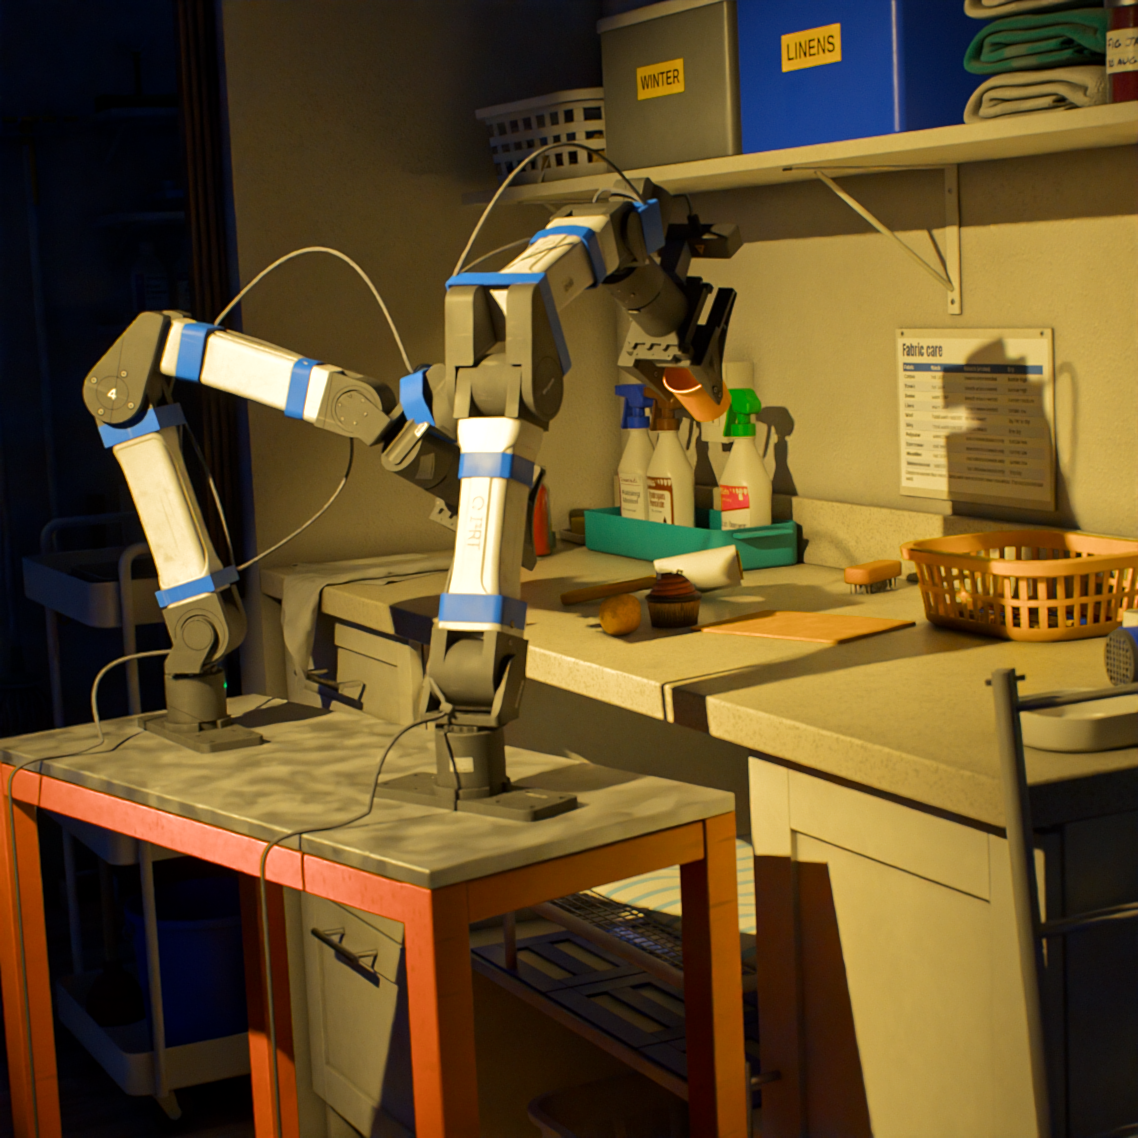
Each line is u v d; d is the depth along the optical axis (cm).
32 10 511.8
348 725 238.2
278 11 324.9
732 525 306.3
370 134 333.1
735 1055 201.3
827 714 202.9
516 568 201.9
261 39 324.2
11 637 513.3
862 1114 203.6
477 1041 299.1
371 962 313.8
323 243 331.4
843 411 299.3
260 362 227.7
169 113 499.1
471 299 201.9
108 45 520.4
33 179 505.7
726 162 266.1
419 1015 180.6
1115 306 248.6
